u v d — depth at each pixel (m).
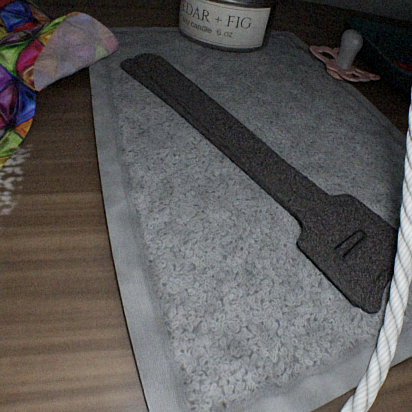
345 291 0.114
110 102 0.178
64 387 0.089
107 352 0.098
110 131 0.162
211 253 0.124
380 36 0.333
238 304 0.112
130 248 0.120
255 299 0.114
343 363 0.102
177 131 0.169
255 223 0.137
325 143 0.183
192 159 0.157
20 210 0.127
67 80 0.195
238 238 0.130
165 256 0.120
